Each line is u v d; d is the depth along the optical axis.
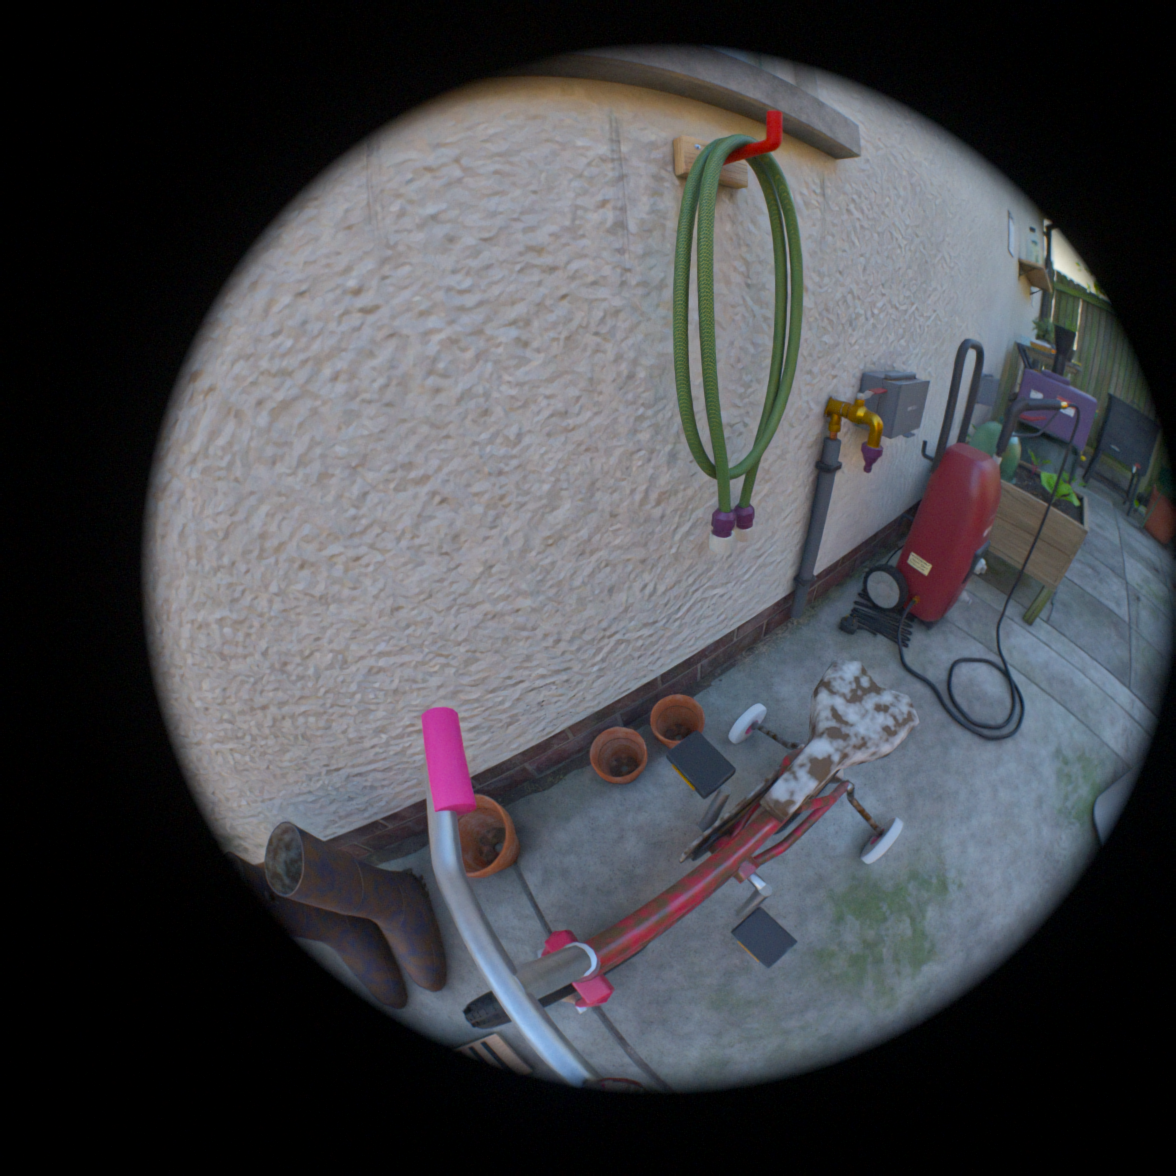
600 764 0.692
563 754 0.732
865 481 0.875
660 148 0.248
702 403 0.471
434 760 0.221
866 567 1.200
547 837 0.620
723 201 0.320
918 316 0.664
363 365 0.235
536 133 0.188
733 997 0.367
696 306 0.388
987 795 0.560
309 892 0.233
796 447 0.635
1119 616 0.829
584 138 0.211
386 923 0.349
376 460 0.284
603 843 0.613
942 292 0.679
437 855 0.178
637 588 0.583
